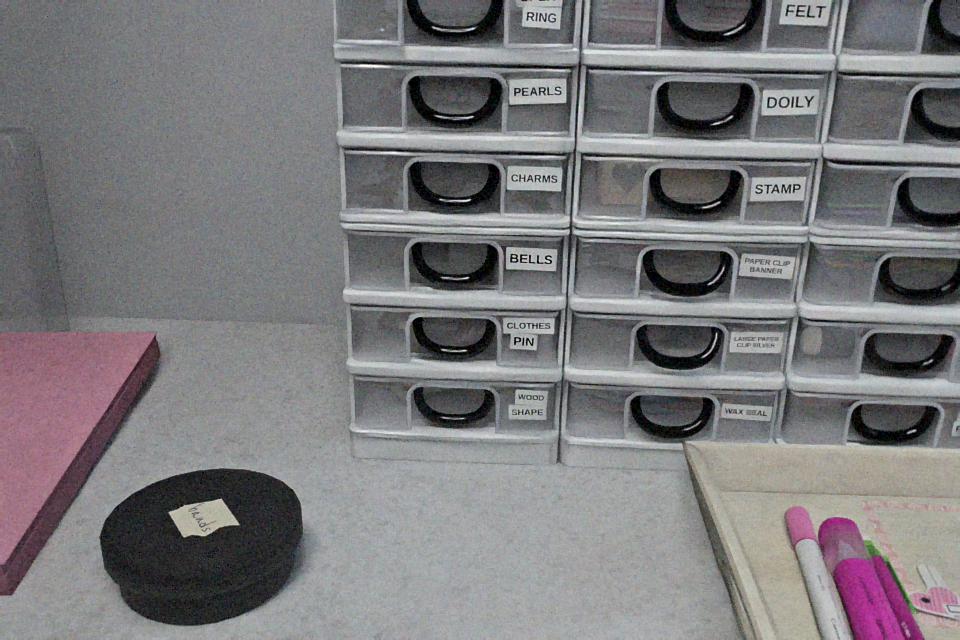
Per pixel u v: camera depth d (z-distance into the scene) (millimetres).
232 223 695
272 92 657
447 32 433
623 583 428
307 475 511
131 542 402
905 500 481
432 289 494
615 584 427
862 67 433
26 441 496
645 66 437
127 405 568
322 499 489
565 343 508
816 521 462
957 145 452
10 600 409
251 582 393
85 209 697
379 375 507
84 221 701
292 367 645
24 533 423
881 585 392
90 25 645
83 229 703
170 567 385
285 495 438
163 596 382
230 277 712
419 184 469
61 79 661
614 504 489
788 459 486
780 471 486
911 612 393
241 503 432
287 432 557
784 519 463
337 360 657
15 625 394
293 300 717
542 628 398
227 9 636
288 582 424
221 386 615
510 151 456
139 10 640
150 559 391
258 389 611
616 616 406
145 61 653
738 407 505
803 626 389
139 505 429
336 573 431
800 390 498
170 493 439
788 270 474
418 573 432
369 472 516
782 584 415
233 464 521
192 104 663
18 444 493
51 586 419
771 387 498
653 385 500
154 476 508
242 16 638
